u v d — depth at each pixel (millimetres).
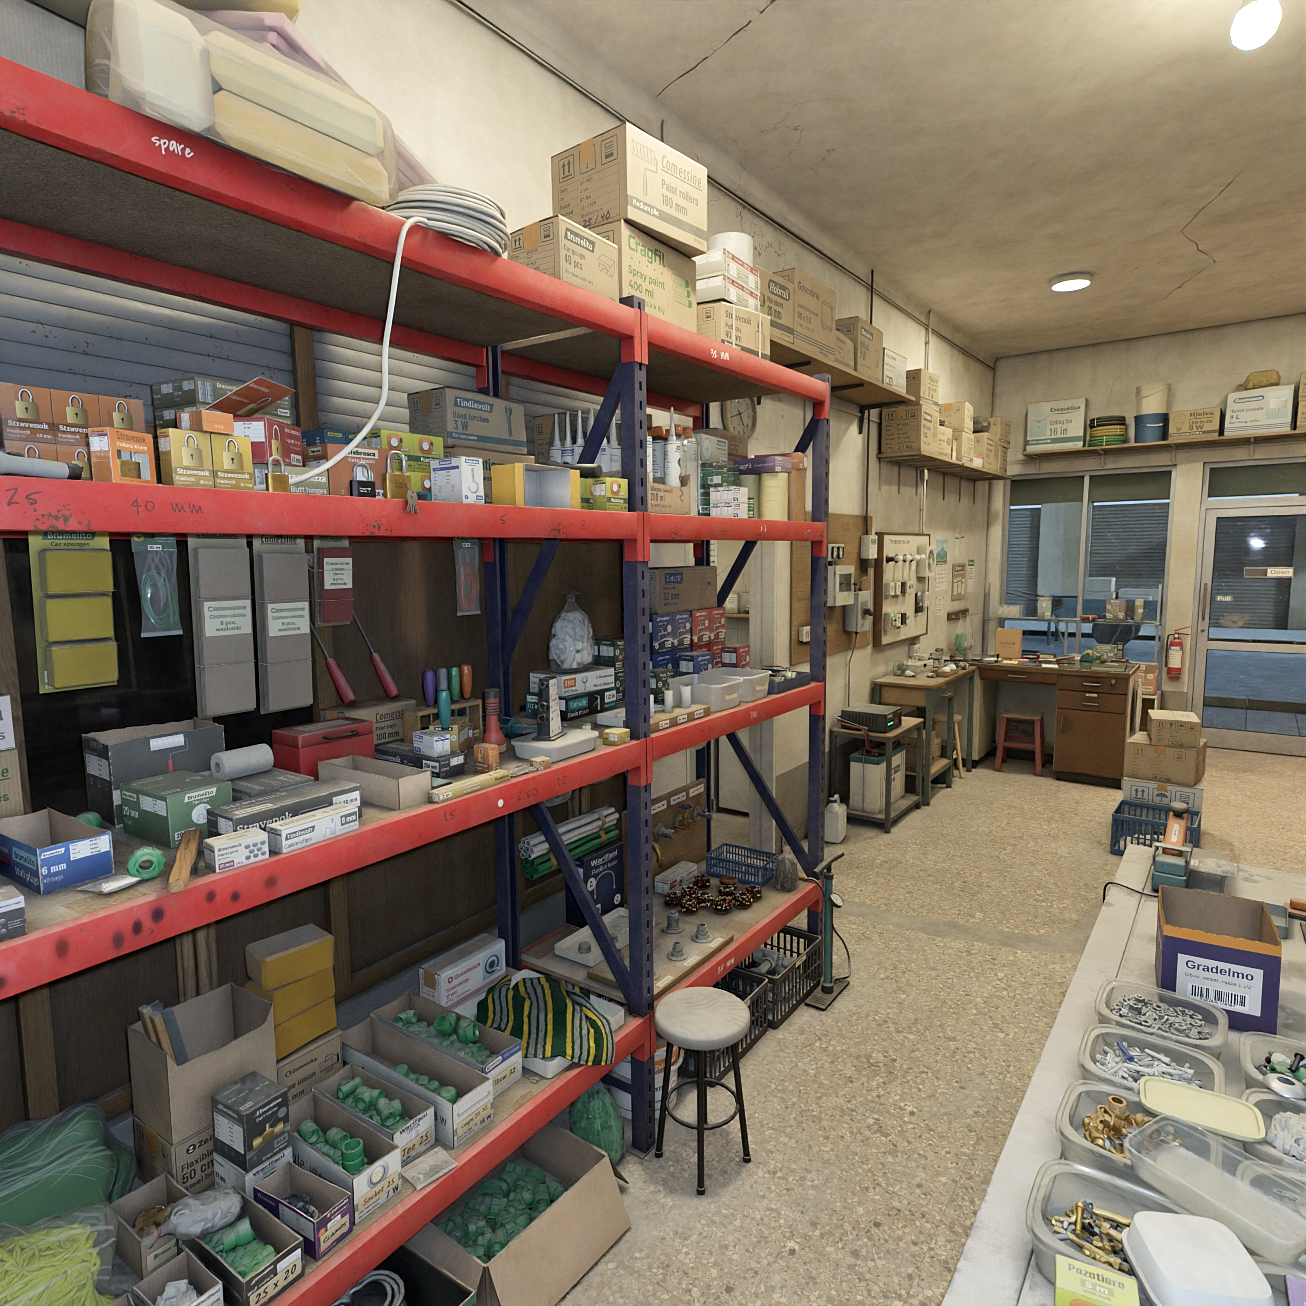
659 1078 2578
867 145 3751
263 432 1469
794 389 2913
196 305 2063
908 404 5563
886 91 3321
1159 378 7215
